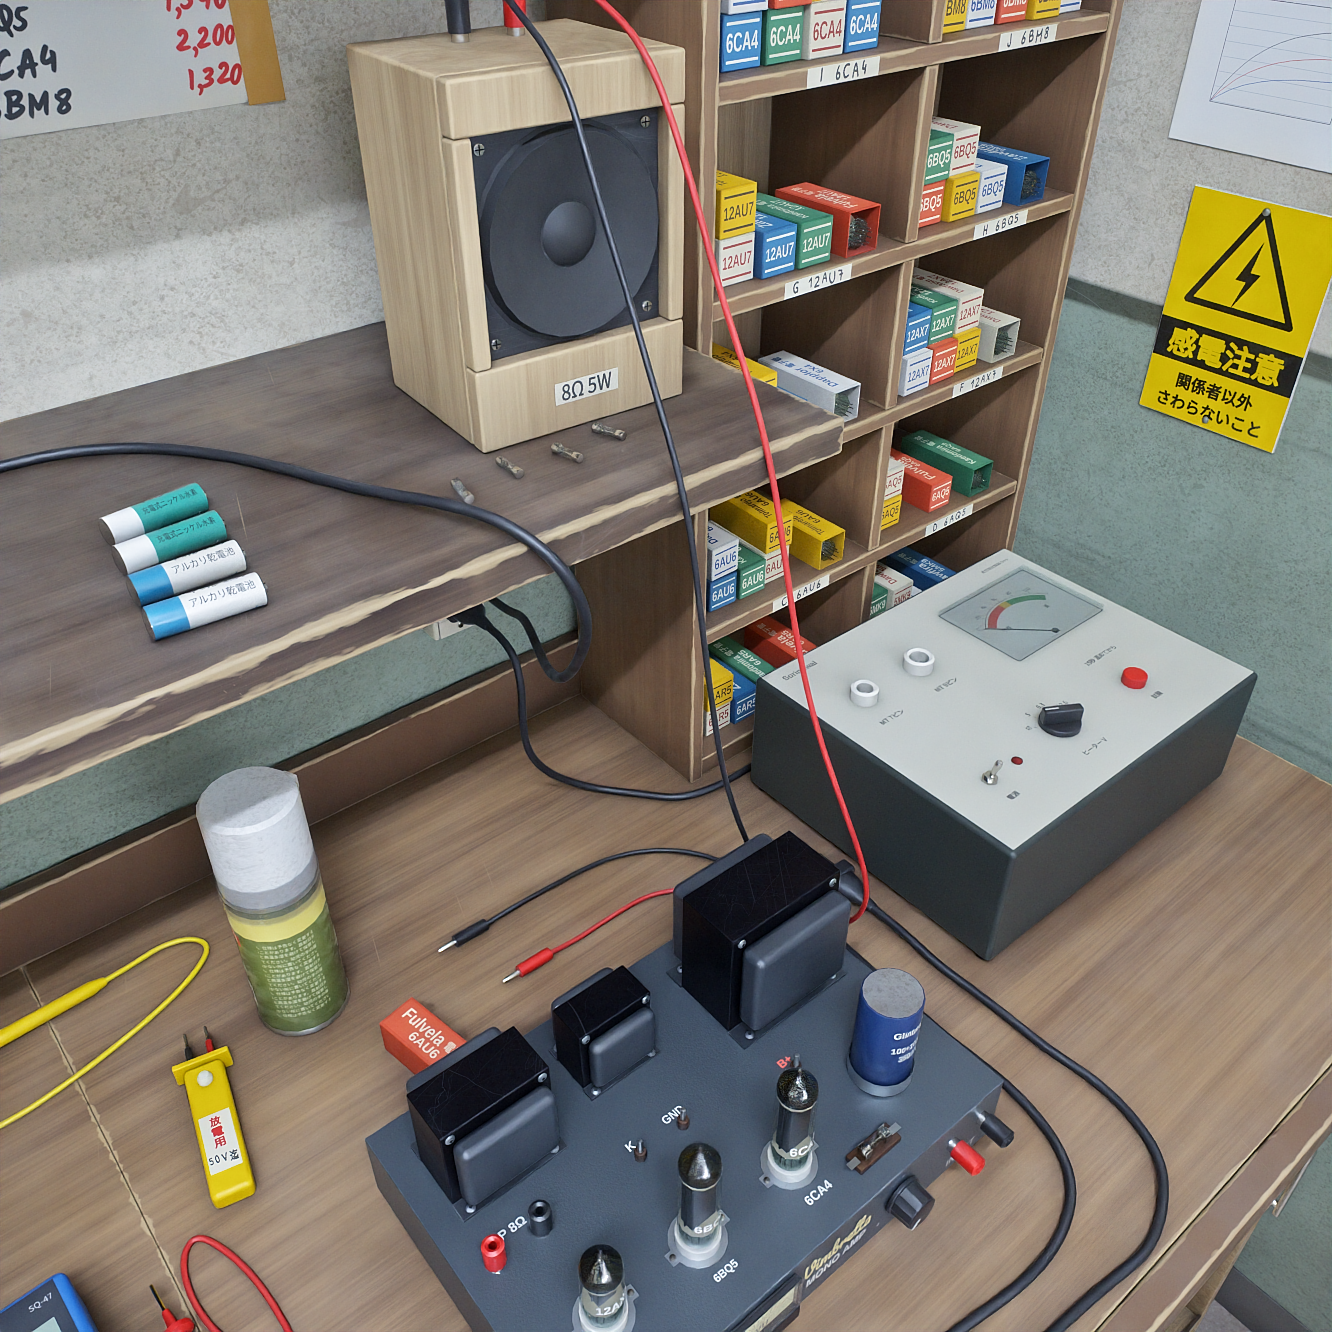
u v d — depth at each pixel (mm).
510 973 814
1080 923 848
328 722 914
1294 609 979
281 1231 671
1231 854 901
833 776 721
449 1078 612
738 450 629
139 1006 793
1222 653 1047
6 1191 690
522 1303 582
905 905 862
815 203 809
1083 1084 744
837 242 807
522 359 614
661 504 598
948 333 937
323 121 701
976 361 980
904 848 835
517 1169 619
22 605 514
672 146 600
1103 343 1021
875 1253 660
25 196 621
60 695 464
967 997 797
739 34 680
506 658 1005
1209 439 979
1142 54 902
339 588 524
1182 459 1005
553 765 985
